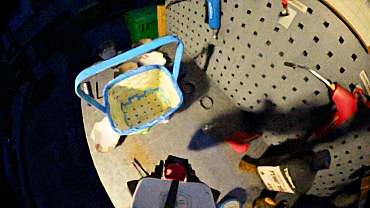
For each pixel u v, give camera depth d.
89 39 1.936
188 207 0.090
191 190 0.119
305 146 0.202
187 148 0.309
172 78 0.285
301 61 0.155
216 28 0.277
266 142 0.337
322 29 0.088
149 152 0.288
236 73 0.329
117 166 0.250
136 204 0.079
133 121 0.321
